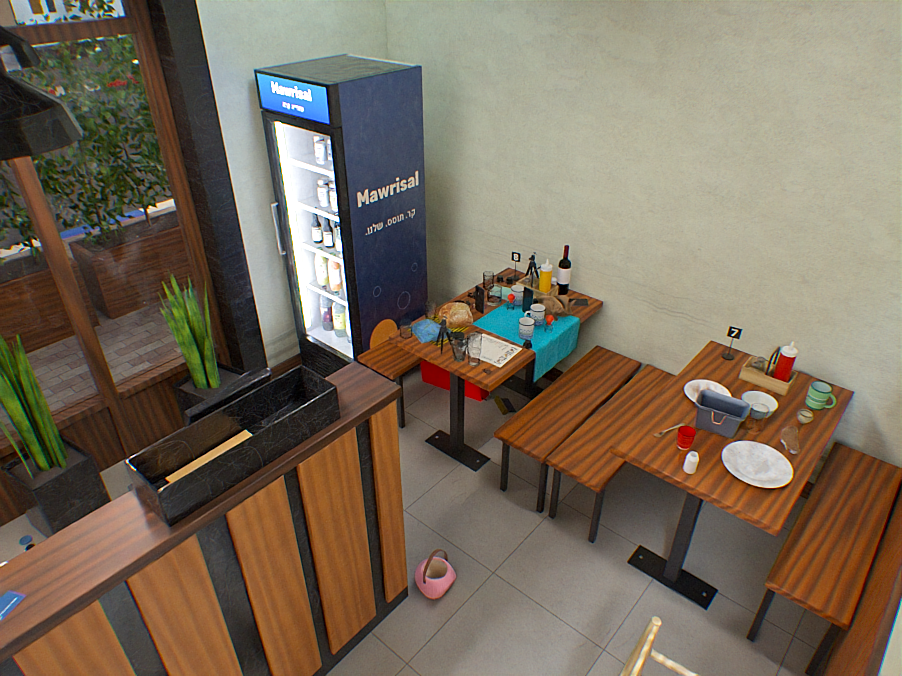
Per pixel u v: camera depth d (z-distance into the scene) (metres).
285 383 2.134
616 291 3.718
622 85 3.181
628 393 3.503
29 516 3.241
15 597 1.565
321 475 2.119
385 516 2.518
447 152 4.127
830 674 2.305
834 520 2.750
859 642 1.947
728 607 2.908
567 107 3.430
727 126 2.937
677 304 3.492
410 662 2.695
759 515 2.395
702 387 3.047
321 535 2.240
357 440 2.235
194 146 3.206
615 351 3.907
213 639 2.003
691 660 2.698
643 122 3.189
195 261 3.602
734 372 3.162
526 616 2.873
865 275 2.819
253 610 2.125
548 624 2.840
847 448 3.128
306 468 2.048
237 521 1.895
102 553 1.676
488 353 3.306
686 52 2.919
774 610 2.894
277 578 2.138
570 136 3.491
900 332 2.822
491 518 3.350
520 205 3.917
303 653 2.424
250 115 3.530
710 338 3.447
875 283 2.806
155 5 2.897
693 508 2.743
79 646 1.622
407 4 3.842
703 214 3.185
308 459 2.040
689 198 3.197
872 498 2.855
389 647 2.752
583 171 3.529
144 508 1.805
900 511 2.538
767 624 2.836
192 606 1.880
